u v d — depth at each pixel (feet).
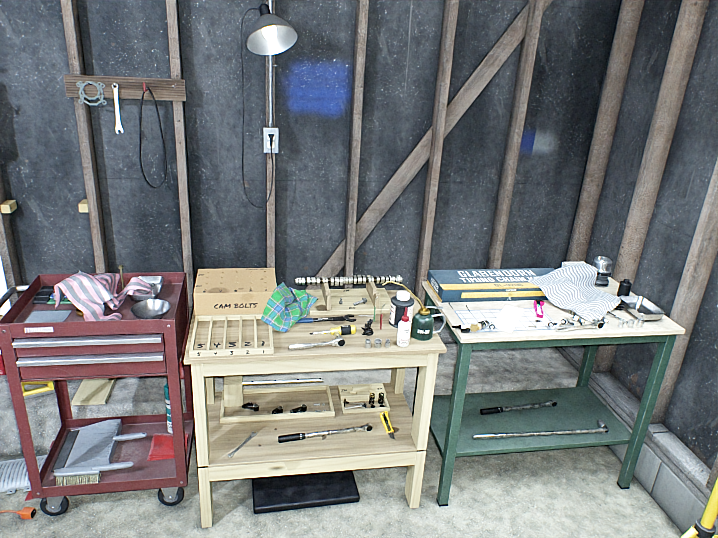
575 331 6.932
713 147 7.231
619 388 8.996
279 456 6.992
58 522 7.100
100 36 7.973
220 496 7.637
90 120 8.317
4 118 8.174
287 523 7.284
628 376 8.960
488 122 9.422
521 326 6.968
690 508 7.330
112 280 6.951
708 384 7.382
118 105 7.954
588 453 8.858
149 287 6.931
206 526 7.147
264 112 8.750
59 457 7.494
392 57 8.754
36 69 7.997
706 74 7.330
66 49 7.966
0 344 6.021
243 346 6.373
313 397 8.083
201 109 8.583
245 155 8.961
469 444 7.697
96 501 7.440
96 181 8.592
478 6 8.678
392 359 6.645
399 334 6.574
